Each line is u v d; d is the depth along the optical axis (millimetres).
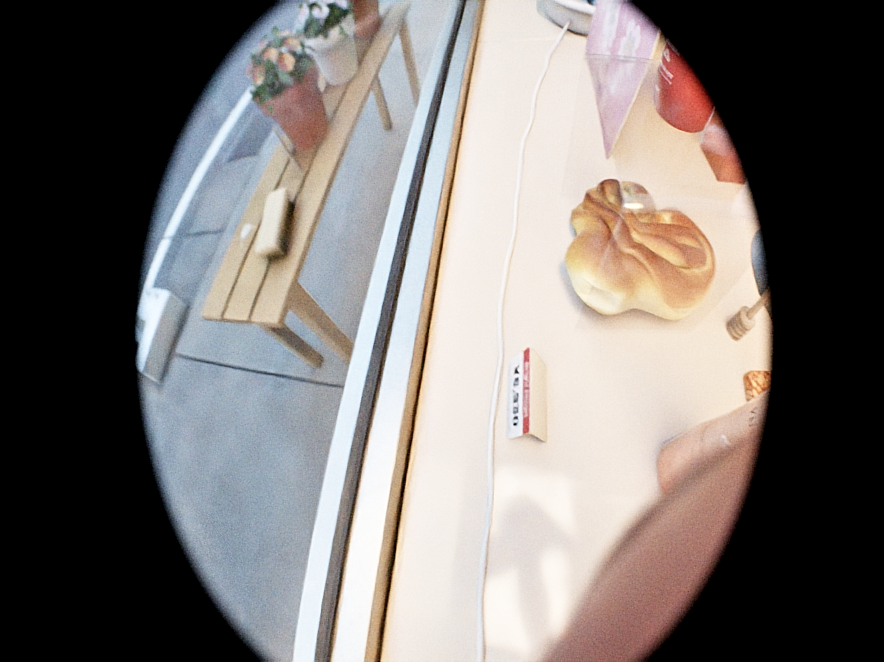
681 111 155
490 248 330
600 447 240
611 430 243
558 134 381
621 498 223
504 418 262
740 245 281
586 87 411
